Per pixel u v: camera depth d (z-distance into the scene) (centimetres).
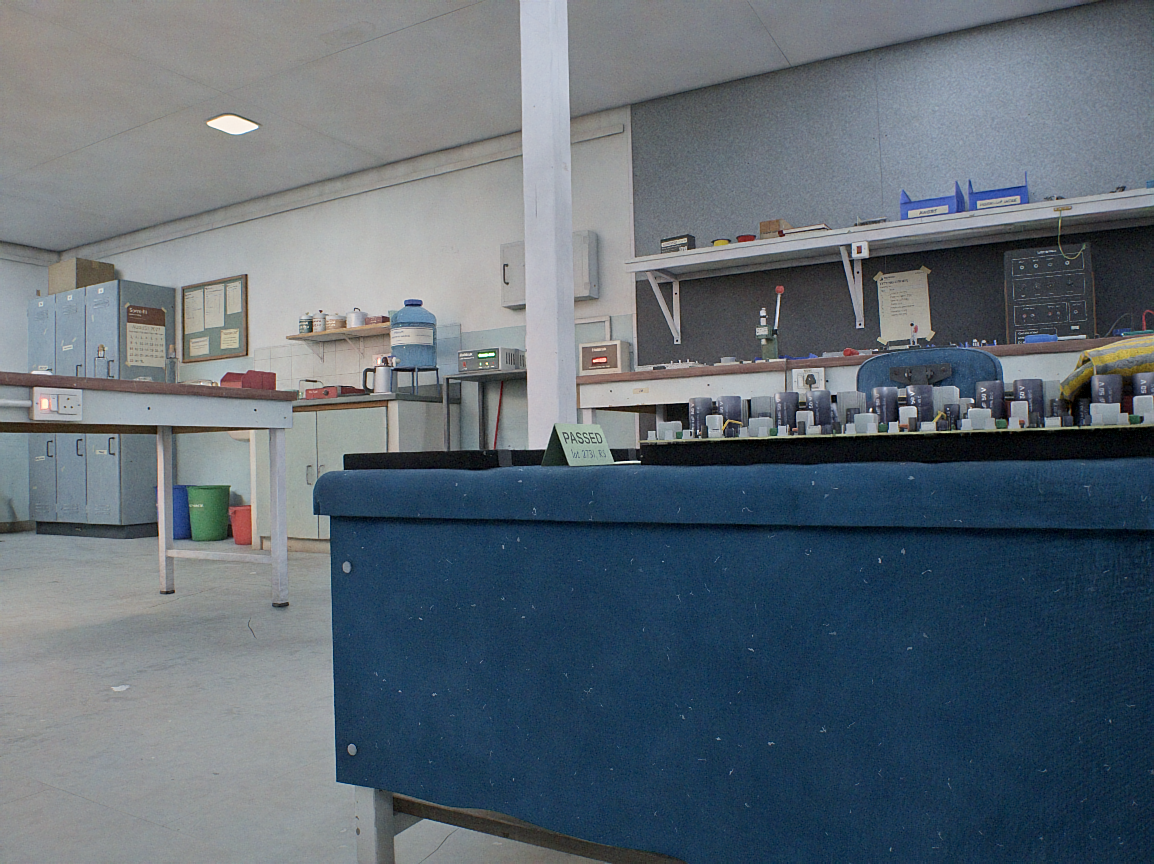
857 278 373.9
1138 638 53.4
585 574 73.5
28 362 623.5
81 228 618.9
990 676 57.7
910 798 60.2
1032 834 56.1
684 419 414.1
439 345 487.2
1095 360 63.7
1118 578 54.0
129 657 217.9
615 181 433.6
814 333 383.6
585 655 73.4
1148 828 52.8
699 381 316.5
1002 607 57.4
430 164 492.8
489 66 383.0
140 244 627.1
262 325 561.3
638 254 426.9
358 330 491.2
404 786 83.2
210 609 289.7
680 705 69.1
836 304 378.8
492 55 372.3
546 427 224.2
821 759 63.4
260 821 116.6
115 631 252.4
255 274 565.4
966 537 58.7
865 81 372.7
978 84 349.7
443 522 81.1
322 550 462.2
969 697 58.3
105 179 514.2
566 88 231.5
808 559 64.1
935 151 358.3
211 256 588.3
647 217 424.7
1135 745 53.3
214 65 370.9
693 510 67.7
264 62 370.4
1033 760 56.2
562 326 225.4
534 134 226.9
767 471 65.5
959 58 353.4
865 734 61.8
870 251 369.1
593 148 440.0
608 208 435.4
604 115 437.0
